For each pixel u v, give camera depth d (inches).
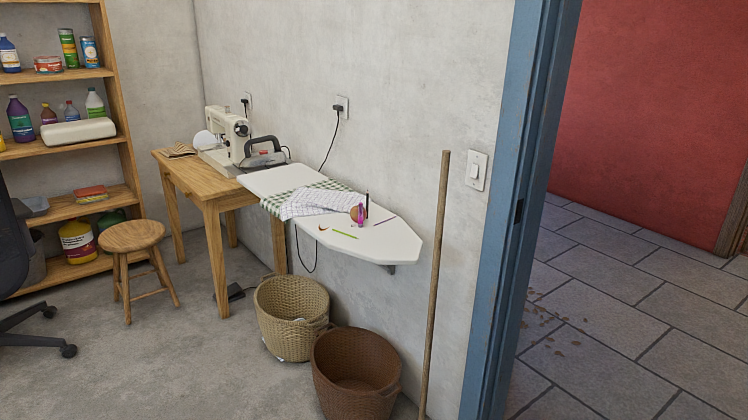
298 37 83.80
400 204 72.78
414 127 66.15
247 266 121.34
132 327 99.09
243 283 114.54
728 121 124.05
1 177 77.44
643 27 134.24
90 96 105.89
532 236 60.77
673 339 100.74
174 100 122.85
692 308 110.83
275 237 103.56
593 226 147.64
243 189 93.08
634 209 148.68
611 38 141.64
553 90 51.46
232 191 91.75
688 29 125.99
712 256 133.01
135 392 83.71
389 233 66.08
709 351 97.70
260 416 79.91
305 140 90.72
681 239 140.06
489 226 59.09
